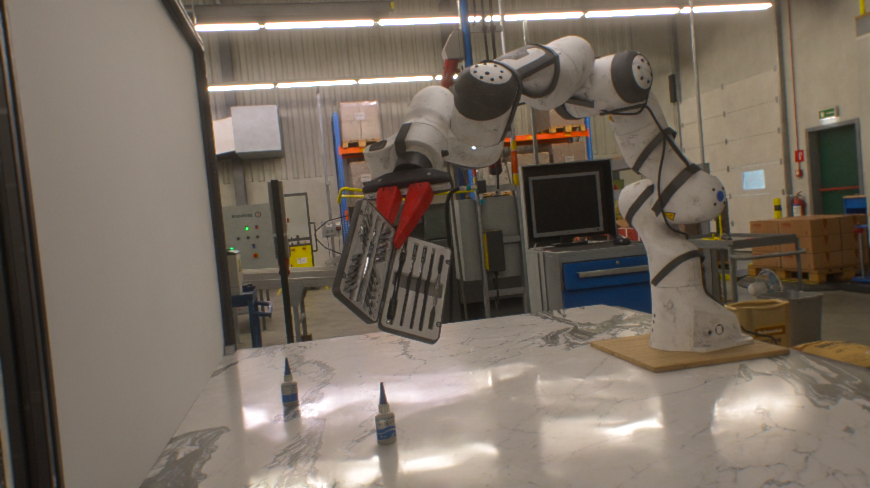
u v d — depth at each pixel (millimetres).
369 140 13692
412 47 15317
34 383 596
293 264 13157
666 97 15045
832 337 5269
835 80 10395
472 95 1017
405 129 1055
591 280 3131
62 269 756
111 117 1021
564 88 1215
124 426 930
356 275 860
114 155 1015
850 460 847
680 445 941
